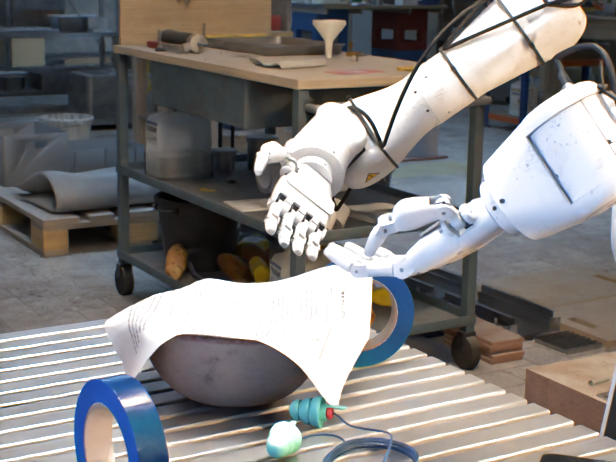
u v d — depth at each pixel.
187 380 1.194
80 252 4.869
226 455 1.117
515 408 1.246
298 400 1.184
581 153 1.015
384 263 1.113
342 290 1.323
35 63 10.281
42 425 1.182
